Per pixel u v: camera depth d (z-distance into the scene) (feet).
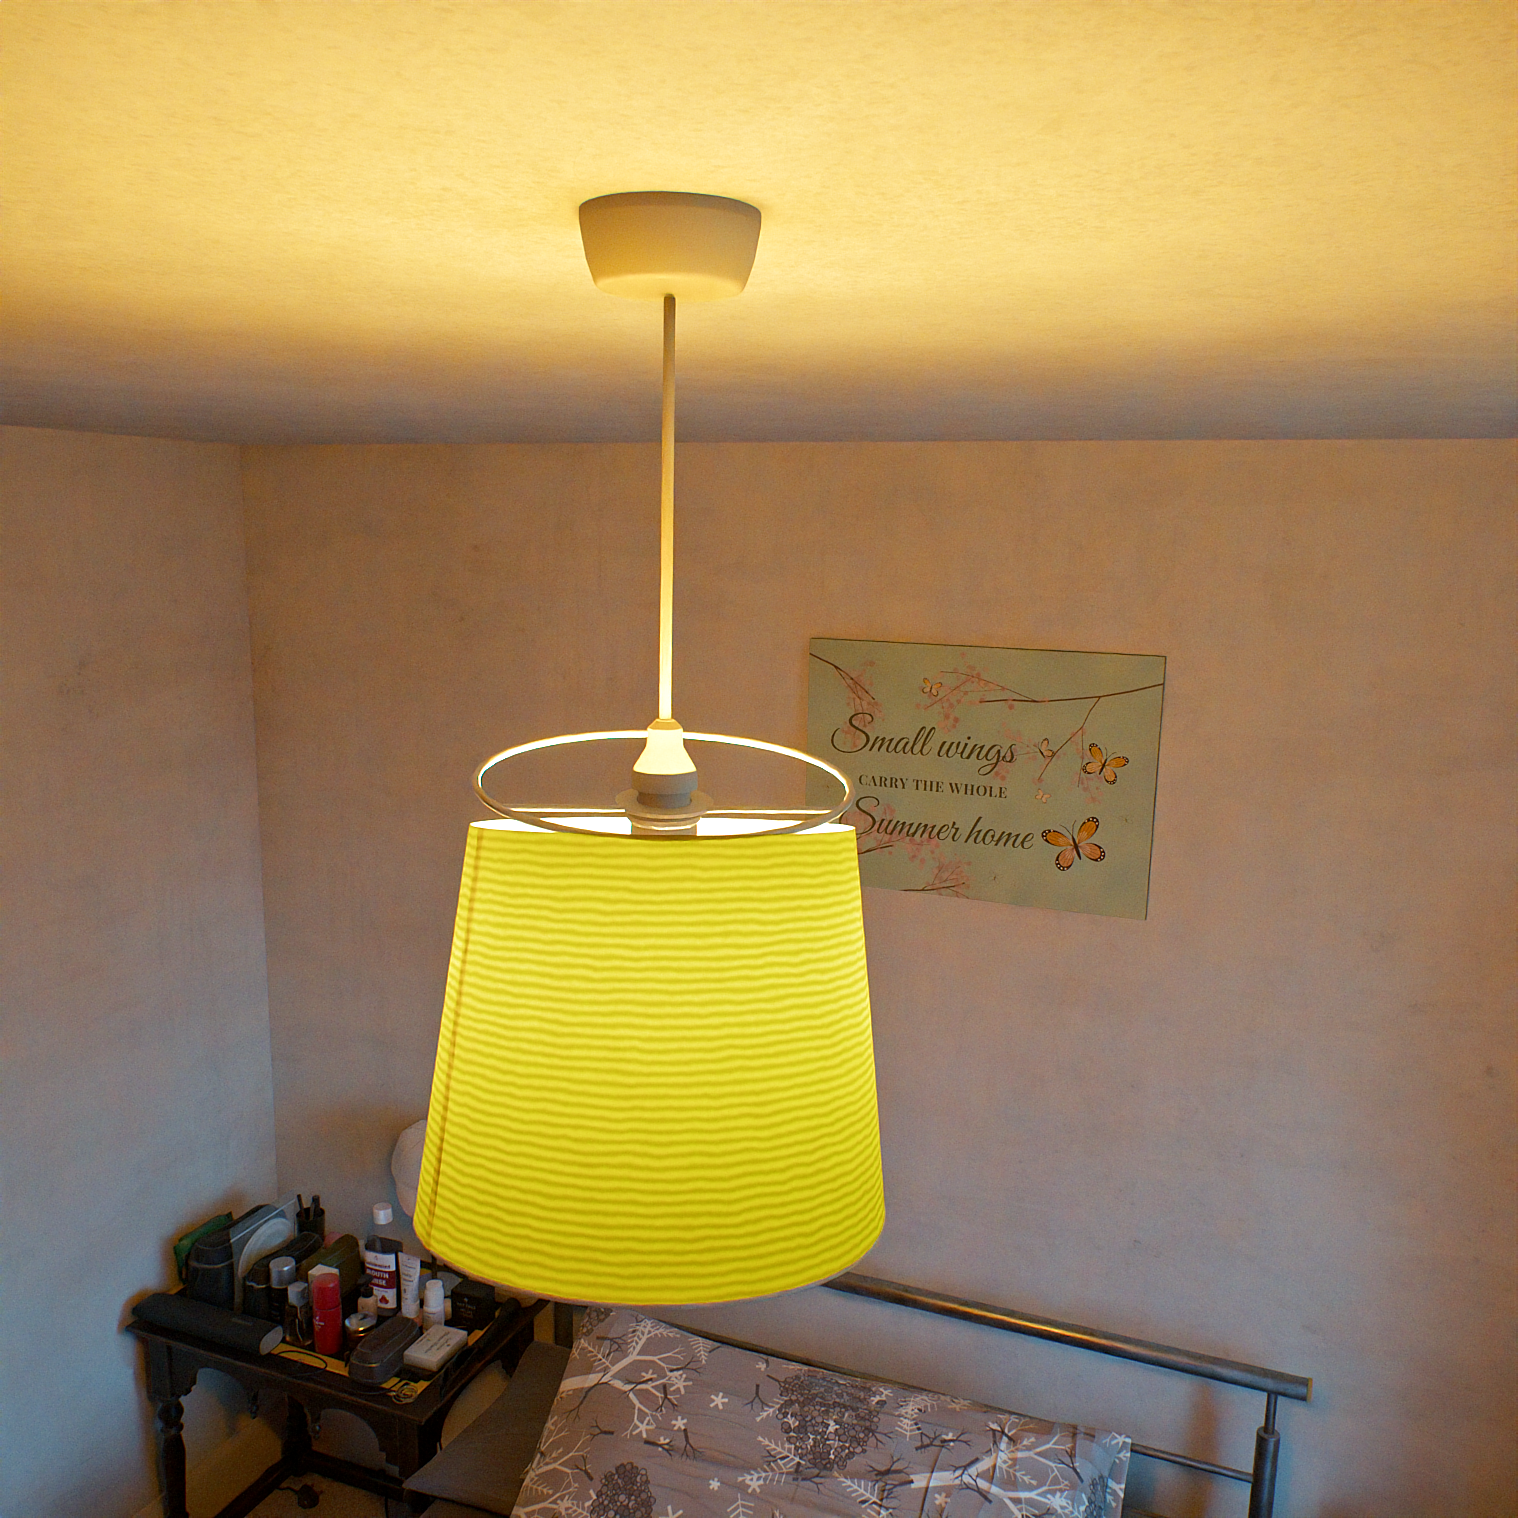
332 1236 10.246
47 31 1.420
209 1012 9.940
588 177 1.979
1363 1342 7.759
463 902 2.266
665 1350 8.019
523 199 2.122
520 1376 8.978
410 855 9.746
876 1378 8.578
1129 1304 8.254
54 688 8.476
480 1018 2.151
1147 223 2.203
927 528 7.931
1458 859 7.153
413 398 5.680
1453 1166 7.417
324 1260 9.487
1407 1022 7.383
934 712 8.034
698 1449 7.423
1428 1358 7.637
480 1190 2.097
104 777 8.888
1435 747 7.106
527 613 9.046
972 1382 8.744
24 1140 8.577
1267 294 2.831
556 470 8.786
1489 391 4.602
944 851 8.157
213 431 8.206
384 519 9.352
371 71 1.528
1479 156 1.780
